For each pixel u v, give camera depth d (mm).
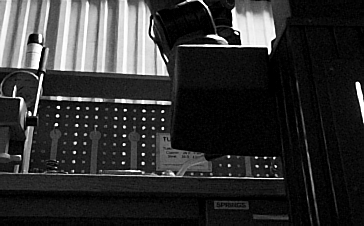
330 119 571
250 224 1074
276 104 687
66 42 2005
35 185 1009
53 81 1717
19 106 1327
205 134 849
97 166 1720
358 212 519
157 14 930
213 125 812
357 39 627
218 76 693
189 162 1131
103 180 1035
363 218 516
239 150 929
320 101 581
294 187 599
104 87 1768
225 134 851
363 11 669
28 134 1443
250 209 1090
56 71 1678
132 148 1770
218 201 1087
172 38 904
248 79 694
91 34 2045
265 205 1100
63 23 2025
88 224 1338
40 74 1499
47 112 1786
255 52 716
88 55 1996
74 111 1804
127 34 2071
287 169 630
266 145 907
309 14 661
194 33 896
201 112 762
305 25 631
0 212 1013
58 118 1782
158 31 922
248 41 2146
